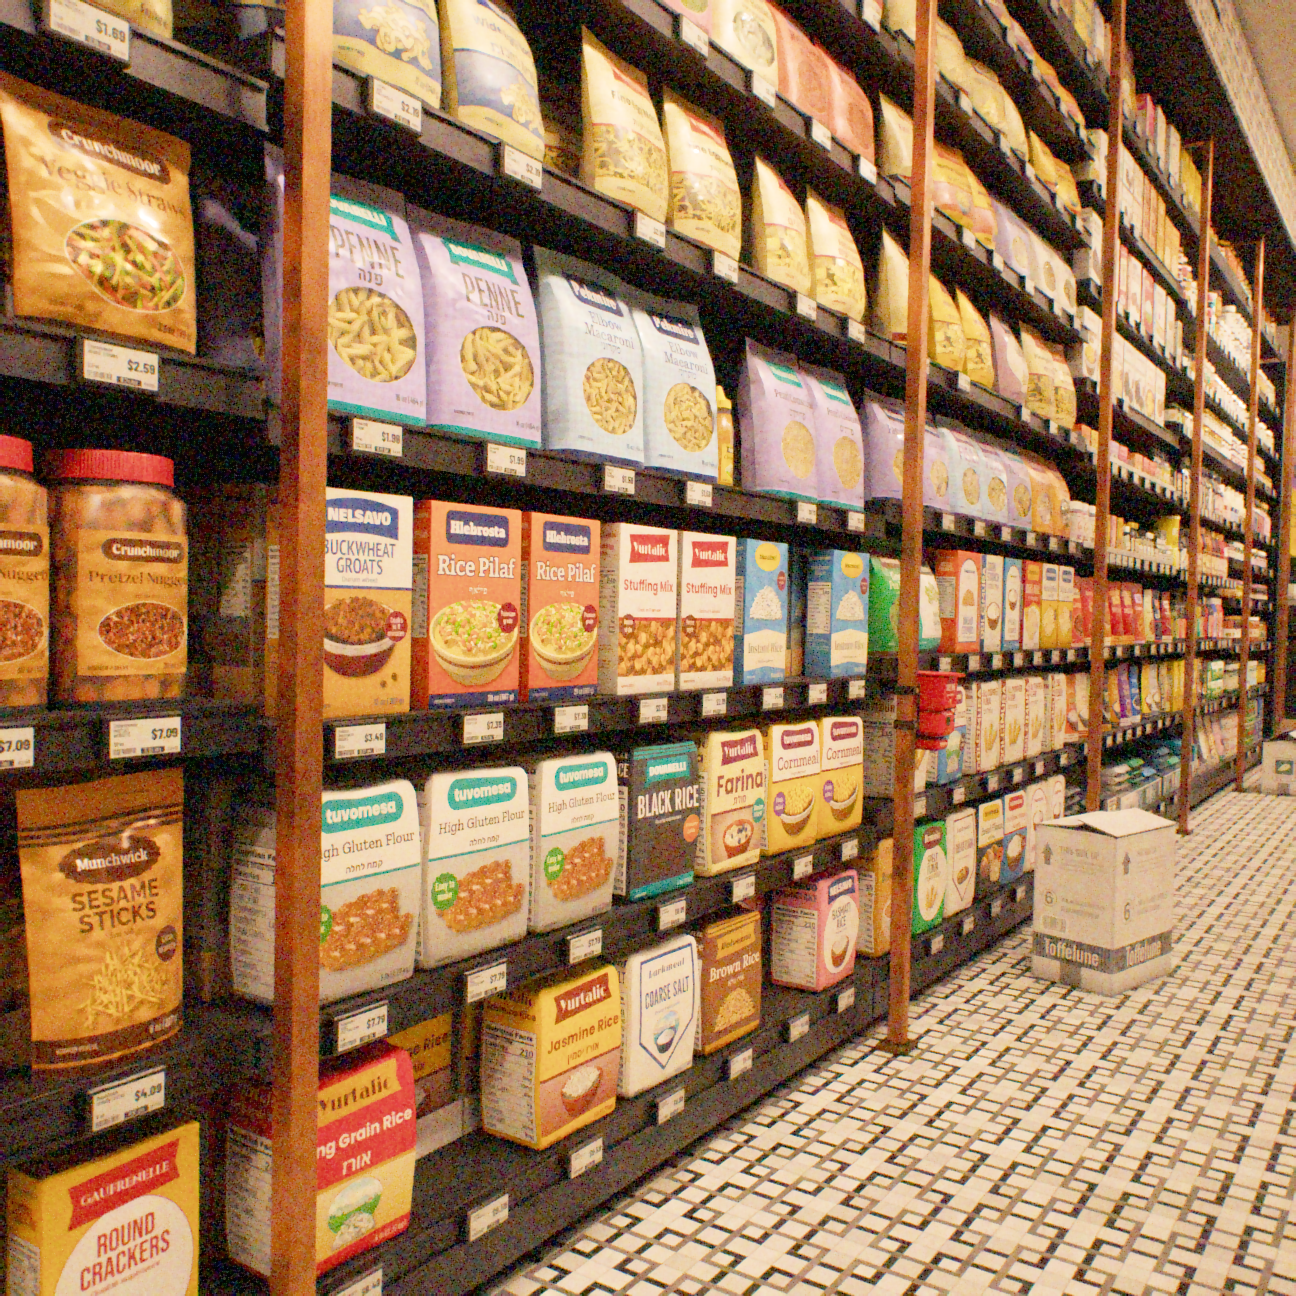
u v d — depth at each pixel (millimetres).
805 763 1906
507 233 1446
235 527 1116
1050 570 3014
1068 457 3238
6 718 845
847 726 2040
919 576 2092
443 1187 1300
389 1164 1179
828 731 1980
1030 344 2902
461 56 1235
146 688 943
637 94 1495
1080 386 3218
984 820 2659
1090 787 3202
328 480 1371
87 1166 917
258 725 1024
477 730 1236
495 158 1245
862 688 2035
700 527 2015
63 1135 891
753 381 1814
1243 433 5557
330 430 1077
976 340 2521
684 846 1615
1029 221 2996
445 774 1237
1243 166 4588
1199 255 4255
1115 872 2423
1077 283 3219
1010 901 2805
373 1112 1160
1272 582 6552
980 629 2590
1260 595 6307
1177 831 4305
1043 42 2958
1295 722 5574
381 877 1159
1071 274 3114
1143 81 3882
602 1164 1464
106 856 949
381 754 1127
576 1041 1430
